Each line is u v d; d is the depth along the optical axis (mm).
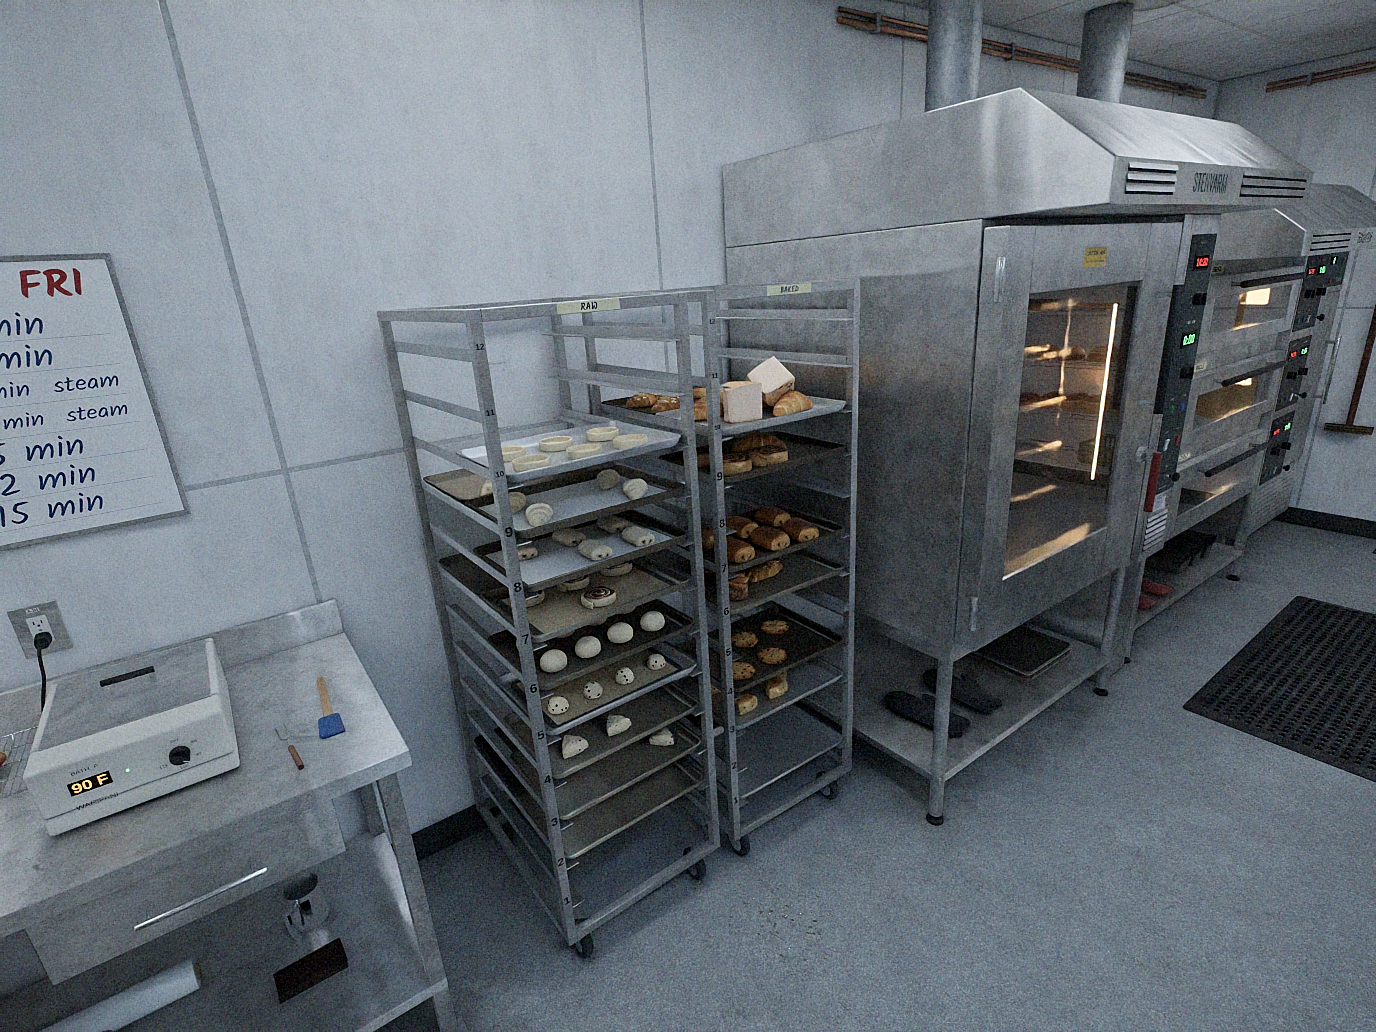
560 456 1662
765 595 2035
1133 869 2098
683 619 1892
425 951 1618
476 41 1843
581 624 1640
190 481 1700
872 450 2105
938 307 1810
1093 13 2884
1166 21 3109
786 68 2433
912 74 2790
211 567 1768
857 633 3171
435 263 1911
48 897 1136
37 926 1146
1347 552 4095
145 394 1603
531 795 1850
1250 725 2671
